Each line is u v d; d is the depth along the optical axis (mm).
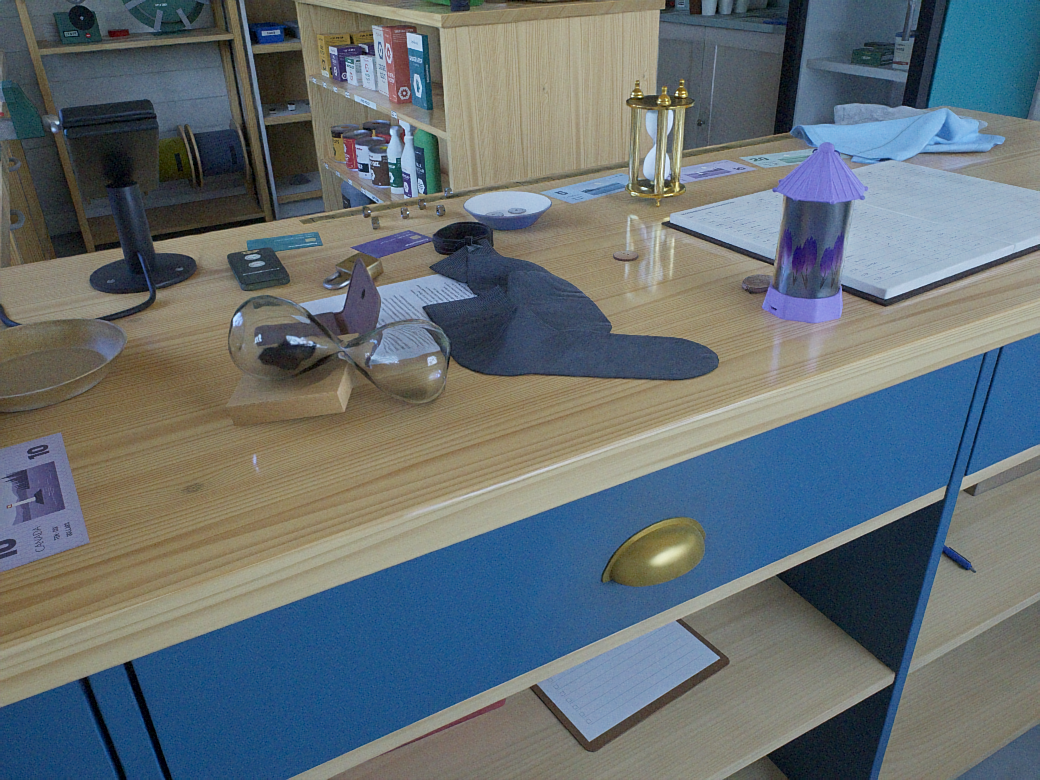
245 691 539
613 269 881
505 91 2122
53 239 4044
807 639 1066
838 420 728
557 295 814
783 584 1155
